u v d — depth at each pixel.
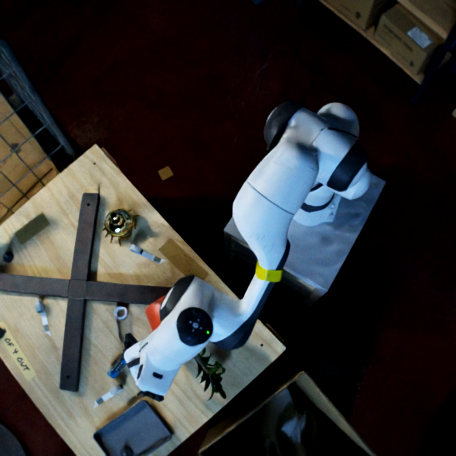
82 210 1.375
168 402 1.237
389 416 1.766
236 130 2.145
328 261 1.535
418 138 2.130
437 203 2.033
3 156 1.762
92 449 1.196
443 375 1.807
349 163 0.895
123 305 1.317
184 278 0.955
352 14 2.128
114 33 2.329
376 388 1.802
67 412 1.226
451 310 1.889
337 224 1.572
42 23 2.371
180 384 1.251
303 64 2.253
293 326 1.885
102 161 1.449
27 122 1.984
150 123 2.162
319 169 0.920
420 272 1.941
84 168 1.443
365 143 2.122
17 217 1.398
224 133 2.141
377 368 1.826
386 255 1.966
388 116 2.165
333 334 1.872
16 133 1.791
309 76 2.231
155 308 1.191
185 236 2.001
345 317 1.892
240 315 0.944
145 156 2.112
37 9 2.406
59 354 1.275
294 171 0.849
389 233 1.994
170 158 2.107
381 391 1.798
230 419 1.500
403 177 2.071
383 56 2.271
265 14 2.353
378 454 1.720
